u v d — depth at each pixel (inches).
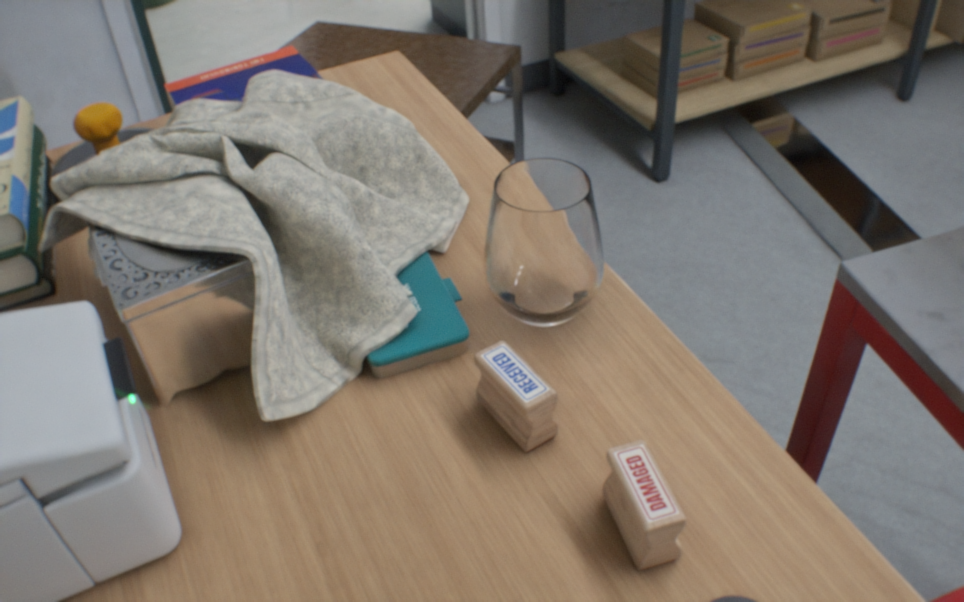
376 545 19.16
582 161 96.20
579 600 17.88
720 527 19.08
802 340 72.86
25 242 25.00
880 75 110.20
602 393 22.43
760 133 91.98
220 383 23.31
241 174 23.54
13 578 16.87
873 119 101.28
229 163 23.76
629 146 98.26
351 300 23.61
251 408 22.55
